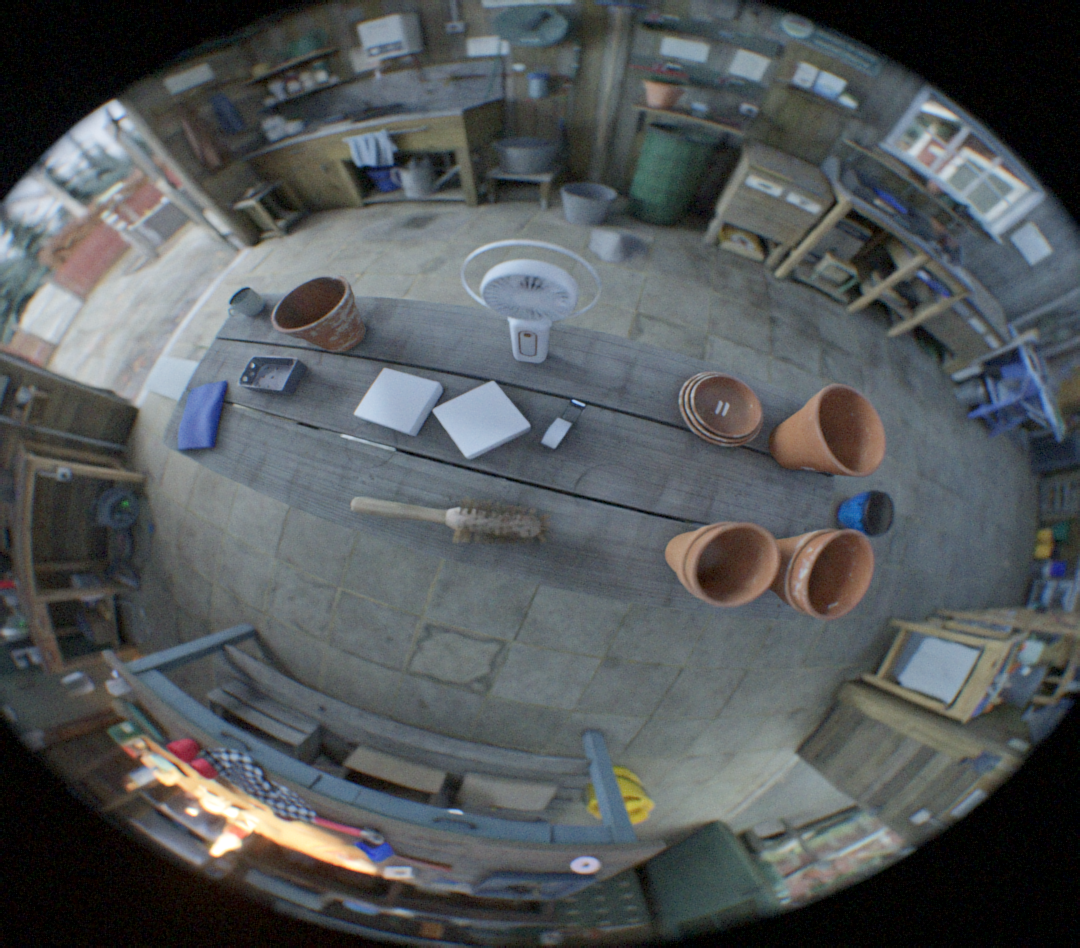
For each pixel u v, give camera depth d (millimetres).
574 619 1143
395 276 1451
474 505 420
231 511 1216
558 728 1031
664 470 445
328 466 447
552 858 242
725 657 1091
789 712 992
